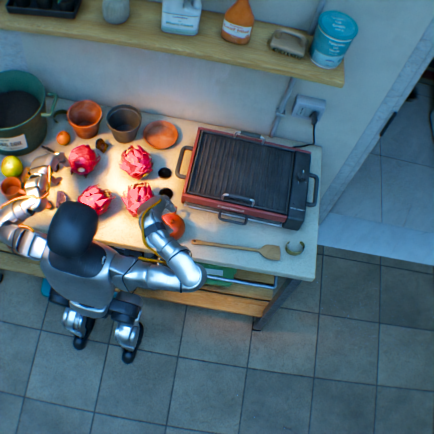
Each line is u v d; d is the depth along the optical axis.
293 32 1.360
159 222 1.378
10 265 2.251
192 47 1.378
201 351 2.415
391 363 2.494
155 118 1.917
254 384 2.374
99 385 2.284
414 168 3.051
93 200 1.641
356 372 2.454
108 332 2.399
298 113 1.764
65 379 2.275
